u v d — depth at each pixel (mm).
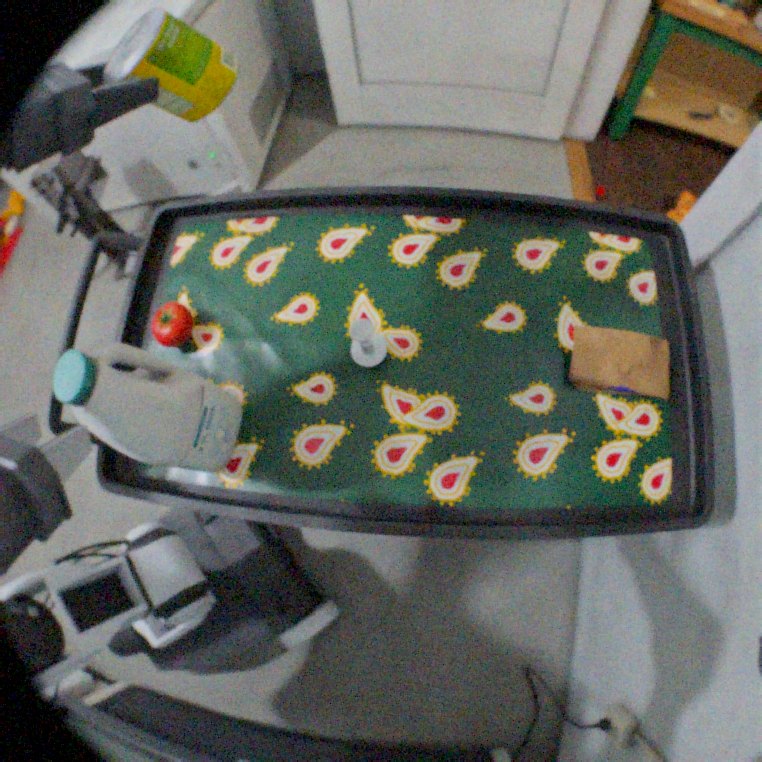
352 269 543
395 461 490
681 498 482
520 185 1562
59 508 176
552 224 566
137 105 225
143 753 657
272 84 1433
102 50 707
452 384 511
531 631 1199
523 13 1033
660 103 1482
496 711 1129
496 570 1246
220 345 517
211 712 1088
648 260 557
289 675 1146
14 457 156
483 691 1148
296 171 1570
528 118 1513
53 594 451
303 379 510
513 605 1220
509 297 537
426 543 1264
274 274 541
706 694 499
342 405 503
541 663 1172
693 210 670
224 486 478
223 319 526
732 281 596
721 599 545
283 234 556
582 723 966
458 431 498
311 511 474
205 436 409
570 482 487
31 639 361
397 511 478
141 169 1296
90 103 178
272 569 1055
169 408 341
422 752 1007
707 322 680
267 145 1532
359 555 1251
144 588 593
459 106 1491
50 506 168
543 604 1220
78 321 464
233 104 1169
